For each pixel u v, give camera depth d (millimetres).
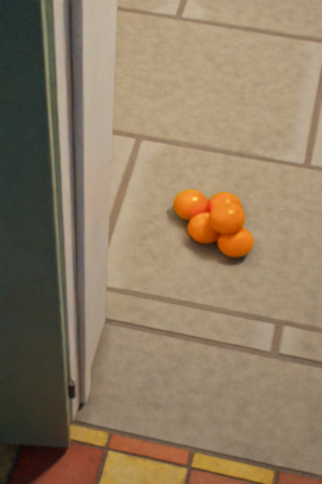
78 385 1682
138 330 1886
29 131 837
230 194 2013
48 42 811
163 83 2308
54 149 956
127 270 1972
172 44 2393
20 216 973
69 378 1544
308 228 2032
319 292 1931
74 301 1348
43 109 806
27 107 806
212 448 1727
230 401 1785
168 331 1882
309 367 1826
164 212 2064
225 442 1734
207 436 1742
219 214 1908
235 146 2178
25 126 831
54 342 1269
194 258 1988
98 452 1726
